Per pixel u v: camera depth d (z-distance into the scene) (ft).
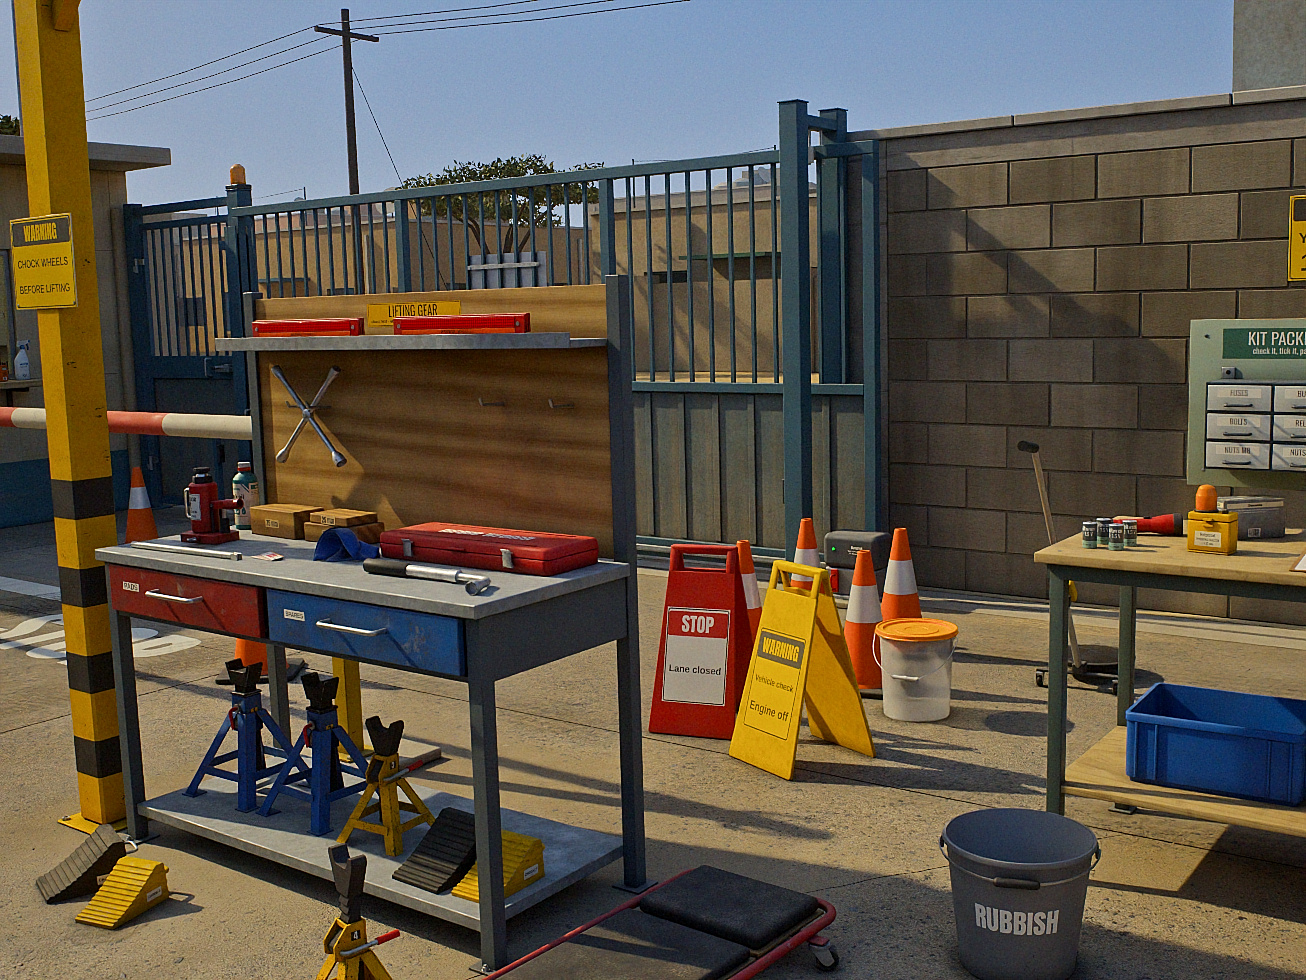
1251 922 9.825
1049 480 20.379
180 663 18.201
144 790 12.011
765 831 11.868
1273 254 18.116
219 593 10.689
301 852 10.776
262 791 12.195
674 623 14.768
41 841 12.021
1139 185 19.047
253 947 9.899
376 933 10.088
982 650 17.779
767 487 22.376
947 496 21.372
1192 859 10.975
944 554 21.522
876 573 20.358
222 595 10.668
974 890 9.004
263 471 12.867
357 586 9.756
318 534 11.676
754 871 11.031
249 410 29.601
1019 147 19.995
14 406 30.951
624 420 10.259
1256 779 10.030
